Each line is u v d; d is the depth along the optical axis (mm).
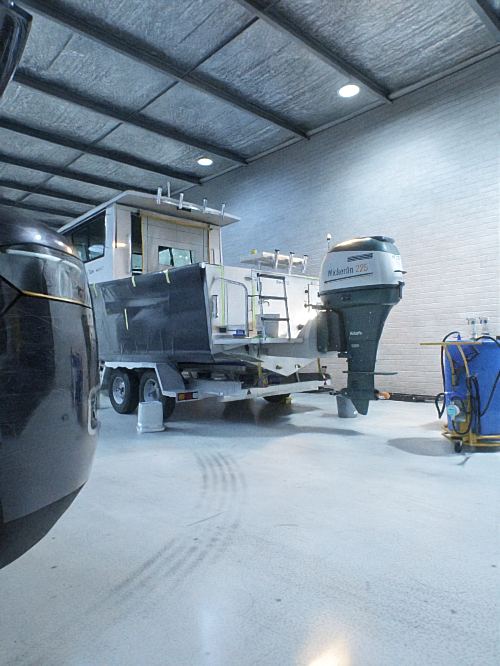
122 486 2895
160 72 6426
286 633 1395
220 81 6886
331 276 4516
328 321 4683
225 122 8132
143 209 6986
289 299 5407
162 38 5872
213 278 4614
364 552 1915
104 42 5794
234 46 6022
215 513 2389
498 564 1802
